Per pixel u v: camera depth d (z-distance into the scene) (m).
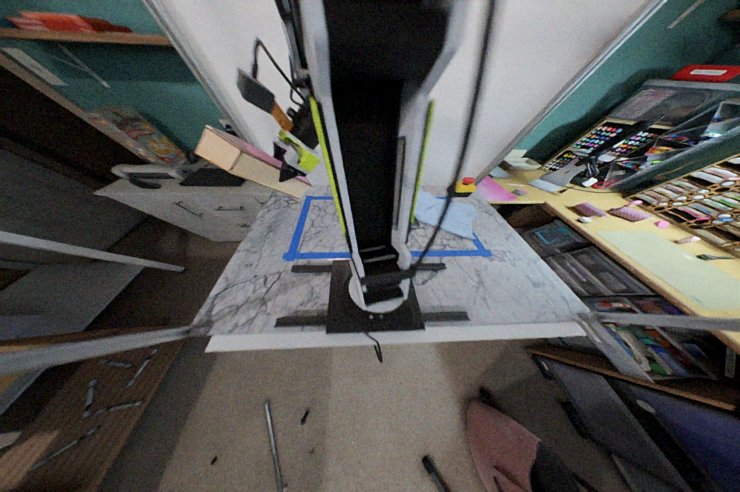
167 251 1.325
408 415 0.749
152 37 0.455
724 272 0.536
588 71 0.301
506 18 0.248
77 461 0.530
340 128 0.097
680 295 0.477
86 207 1.222
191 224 1.054
